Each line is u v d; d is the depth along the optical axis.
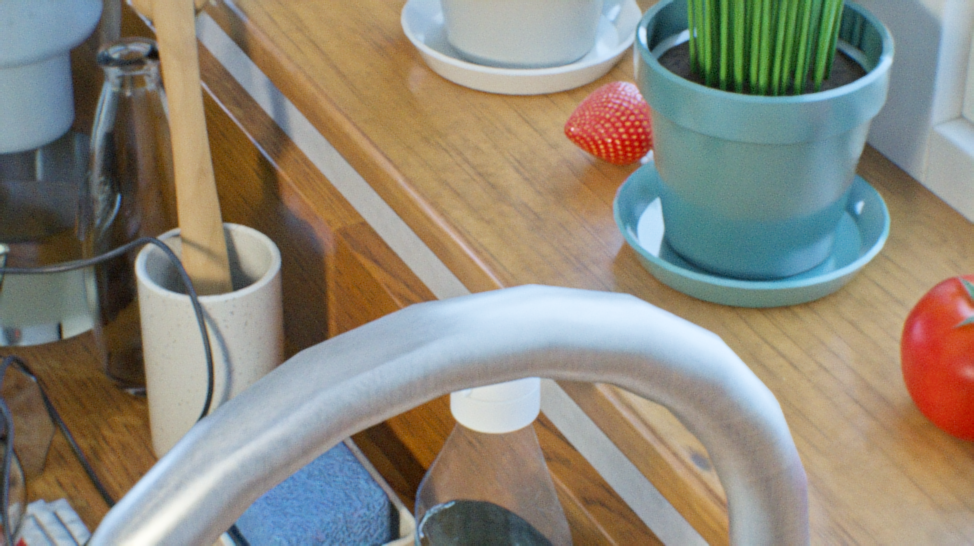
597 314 0.618
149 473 0.588
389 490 1.123
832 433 0.921
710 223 0.984
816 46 0.971
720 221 0.981
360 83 1.147
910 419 0.928
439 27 1.183
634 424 0.930
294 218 1.223
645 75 0.966
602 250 1.026
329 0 1.218
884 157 1.091
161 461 0.587
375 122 1.116
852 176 0.989
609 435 0.950
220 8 1.229
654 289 1.002
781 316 0.986
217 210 1.157
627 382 0.631
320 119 1.143
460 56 1.159
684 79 0.947
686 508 0.907
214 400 1.147
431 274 1.129
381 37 1.185
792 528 0.688
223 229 1.170
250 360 1.143
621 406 0.938
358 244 1.167
